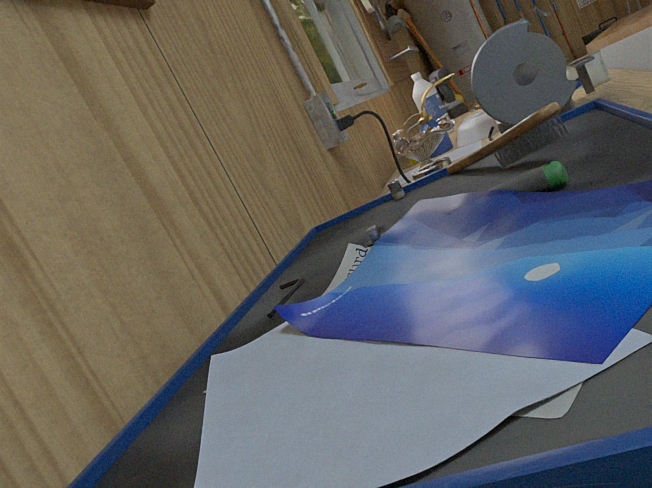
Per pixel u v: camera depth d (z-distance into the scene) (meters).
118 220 0.514
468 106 2.670
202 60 0.811
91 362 0.424
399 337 0.337
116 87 0.594
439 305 0.358
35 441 0.361
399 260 0.489
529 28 4.456
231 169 0.756
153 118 0.634
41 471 0.356
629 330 0.234
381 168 1.582
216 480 0.275
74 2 0.587
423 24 4.185
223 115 0.801
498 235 0.433
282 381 0.369
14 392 0.361
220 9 0.954
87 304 0.443
